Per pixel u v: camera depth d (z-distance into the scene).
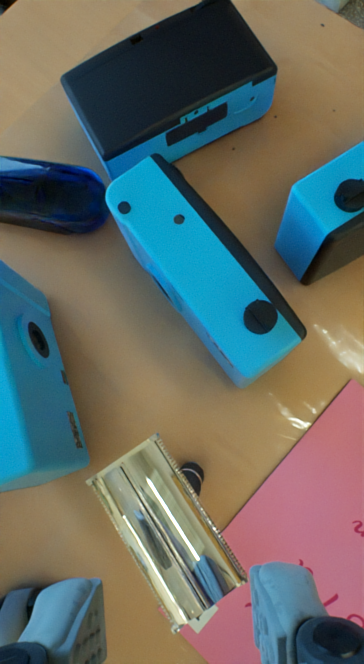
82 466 0.201
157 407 0.223
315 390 0.219
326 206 0.172
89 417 0.224
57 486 0.218
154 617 0.202
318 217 0.172
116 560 0.209
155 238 0.175
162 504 0.105
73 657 0.068
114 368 0.228
